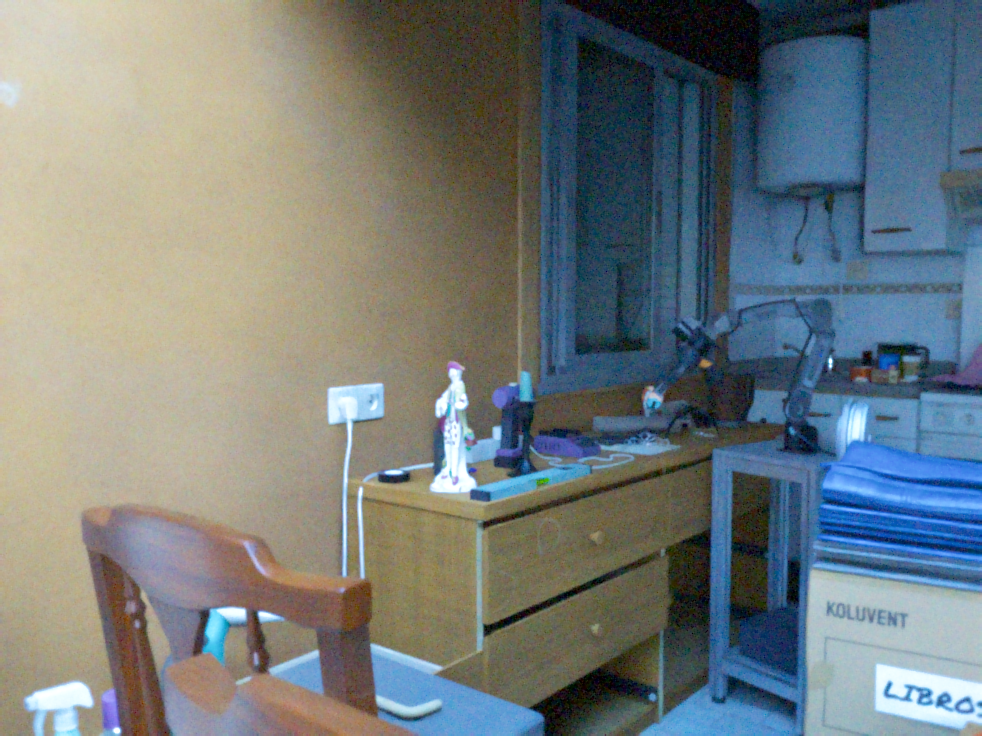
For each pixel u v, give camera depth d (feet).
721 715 8.185
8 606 4.940
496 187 8.097
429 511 6.148
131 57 5.350
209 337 5.852
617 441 8.264
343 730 1.385
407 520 6.294
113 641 3.385
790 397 8.245
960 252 11.511
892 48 11.054
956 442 10.033
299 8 6.297
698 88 11.698
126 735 3.456
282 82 6.213
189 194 5.692
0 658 4.919
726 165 11.725
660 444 8.367
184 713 1.774
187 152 5.668
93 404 5.264
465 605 5.981
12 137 4.846
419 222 7.338
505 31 8.096
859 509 4.260
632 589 7.395
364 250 6.880
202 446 5.848
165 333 5.605
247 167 6.021
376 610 6.560
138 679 3.437
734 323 8.161
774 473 7.777
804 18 12.681
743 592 10.205
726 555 8.340
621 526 7.210
